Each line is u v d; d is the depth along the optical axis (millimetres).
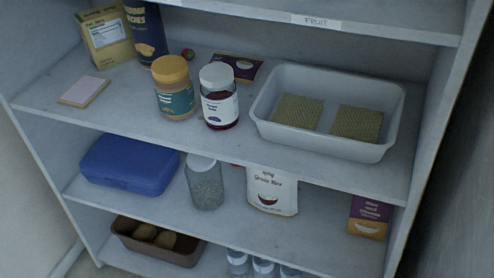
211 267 1479
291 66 993
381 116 926
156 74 901
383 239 1121
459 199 722
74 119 1004
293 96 984
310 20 622
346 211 1204
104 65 1126
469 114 817
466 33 557
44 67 1128
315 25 625
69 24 1177
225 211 1220
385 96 954
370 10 619
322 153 891
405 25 588
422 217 1162
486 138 631
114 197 1272
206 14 1122
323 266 1093
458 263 626
